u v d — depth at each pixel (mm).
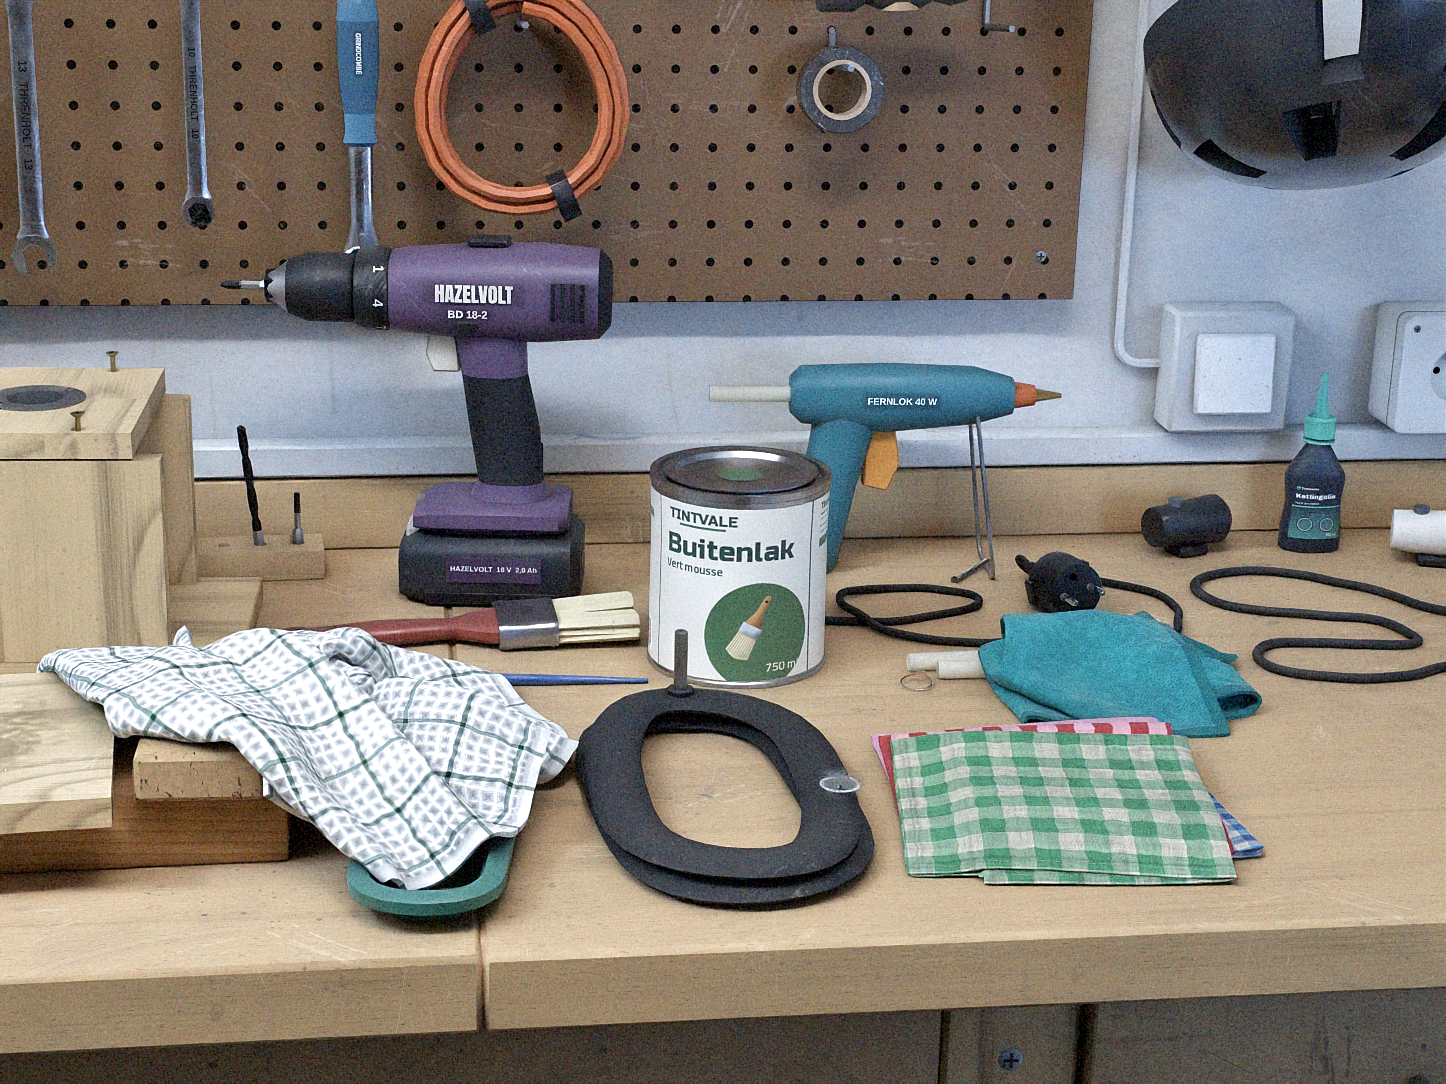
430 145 1575
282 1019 1140
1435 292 1772
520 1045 1205
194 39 1549
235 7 1578
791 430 1739
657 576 1481
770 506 1439
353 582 1635
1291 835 1292
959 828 1262
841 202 1669
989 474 1745
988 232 1689
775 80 1638
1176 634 1502
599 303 1544
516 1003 1153
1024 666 1451
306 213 1623
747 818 1296
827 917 1190
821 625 1497
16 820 1168
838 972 1171
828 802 1269
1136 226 1727
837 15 1631
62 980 1120
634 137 1637
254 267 1629
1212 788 1347
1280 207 1737
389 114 1611
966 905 1206
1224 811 1306
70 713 1271
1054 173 1683
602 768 1306
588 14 1571
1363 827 1304
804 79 1596
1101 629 1485
